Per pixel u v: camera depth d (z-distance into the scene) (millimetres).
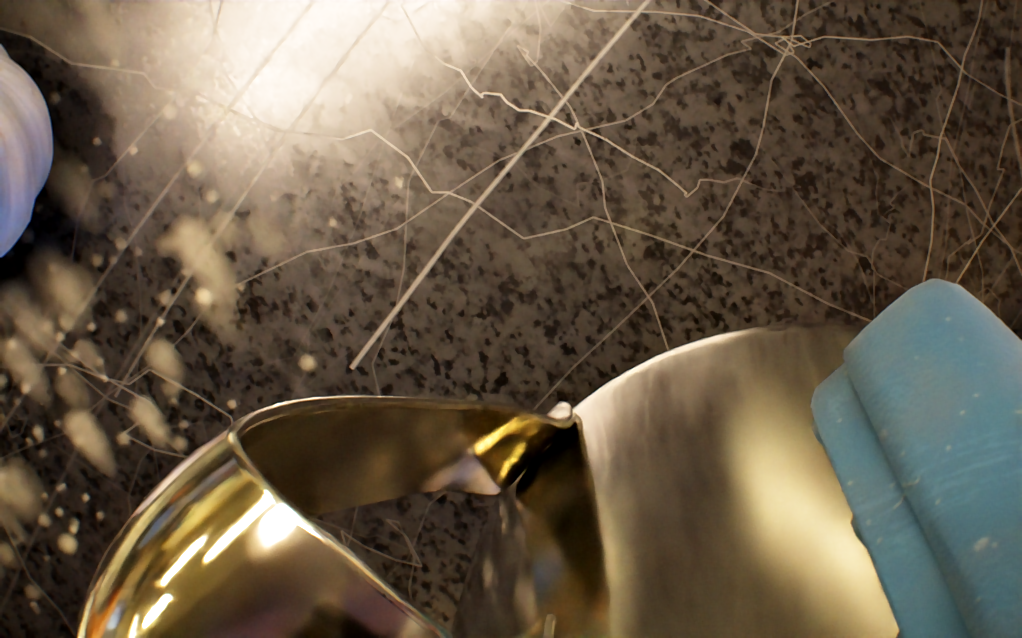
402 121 221
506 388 227
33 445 222
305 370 224
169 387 223
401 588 230
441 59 221
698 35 224
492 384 227
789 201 228
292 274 222
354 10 219
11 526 223
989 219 231
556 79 223
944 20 227
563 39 222
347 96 220
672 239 227
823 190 228
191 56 217
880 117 228
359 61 220
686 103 225
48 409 221
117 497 224
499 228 224
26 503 223
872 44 226
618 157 225
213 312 222
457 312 225
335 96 220
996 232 232
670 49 224
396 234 223
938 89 228
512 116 223
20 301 219
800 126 227
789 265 229
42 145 193
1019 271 233
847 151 228
